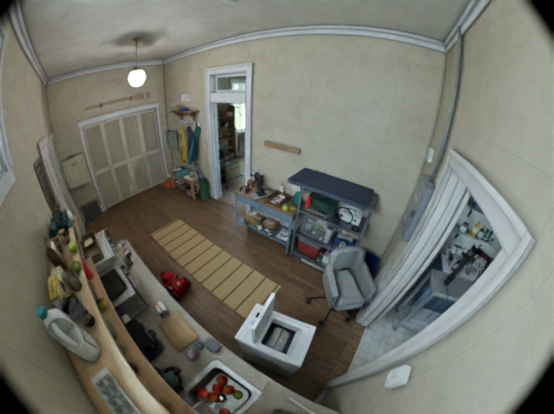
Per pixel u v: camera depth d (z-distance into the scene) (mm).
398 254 1631
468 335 269
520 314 115
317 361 1565
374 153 2015
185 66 3109
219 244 3059
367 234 2480
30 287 283
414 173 1814
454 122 940
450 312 415
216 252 2893
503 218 306
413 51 1260
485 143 501
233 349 1663
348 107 1964
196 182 4032
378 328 1842
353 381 857
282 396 744
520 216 232
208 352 964
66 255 656
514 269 198
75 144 2494
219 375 896
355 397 655
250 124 2831
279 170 2915
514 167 285
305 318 2042
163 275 2160
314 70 1975
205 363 893
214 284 2387
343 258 1916
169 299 1265
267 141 2810
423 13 707
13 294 157
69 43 837
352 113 1969
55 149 2031
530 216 186
